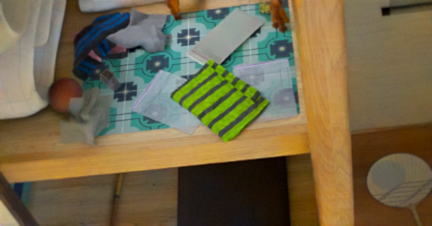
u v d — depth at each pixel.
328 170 1.881
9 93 1.952
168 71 2.108
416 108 2.609
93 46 2.161
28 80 1.953
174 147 1.951
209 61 2.079
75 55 2.178
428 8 2.187
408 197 2.514
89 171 2.038
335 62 1.560
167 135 1.977
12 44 1.861
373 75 2.467
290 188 2.716
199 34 2.173
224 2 2.236
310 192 2.692
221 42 2.123
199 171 2.814
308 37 1.500
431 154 2.604
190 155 1.980
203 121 1.962
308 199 2.676
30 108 2.004
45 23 2.118
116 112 2.052
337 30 1.485
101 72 2.151
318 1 1.421
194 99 2.002
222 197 2.729
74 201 2.842
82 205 2.825
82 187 2.875
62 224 2.789
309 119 1.722
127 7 2.296
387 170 2.594
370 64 2.424
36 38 2.088
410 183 2.545
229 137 1.922
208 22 2.196
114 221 2.737
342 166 1.867
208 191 2.754
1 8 1.767
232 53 2.108
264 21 2.160
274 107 1.970
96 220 2.775
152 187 2.821
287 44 2.093
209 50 2.112
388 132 2.691
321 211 2.046
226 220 2.669
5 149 2.043
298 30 1.492
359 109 2.611
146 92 2.076
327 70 1.579
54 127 2.060
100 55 2.153
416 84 2.505
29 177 2.061
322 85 1.618
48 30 2.117
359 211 2.522
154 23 2.226
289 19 2.148
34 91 1.971
